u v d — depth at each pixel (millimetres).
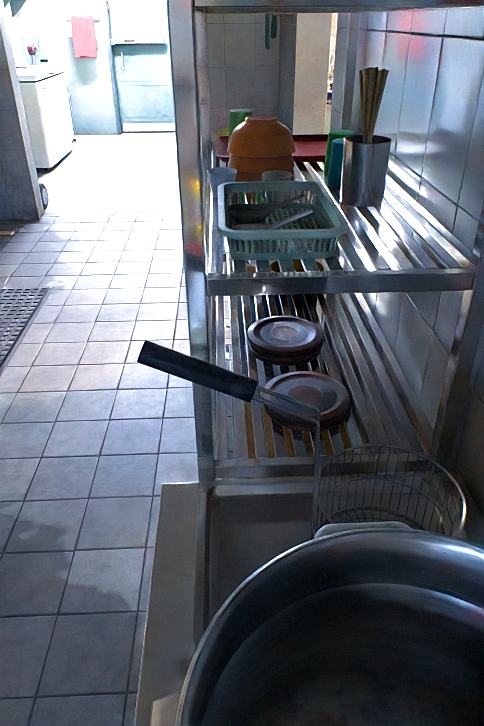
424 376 1156
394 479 860
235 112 1538
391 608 500
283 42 3421
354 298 1618
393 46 1295
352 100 1652
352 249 901
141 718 636
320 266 1659
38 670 1287
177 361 662
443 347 1051
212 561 813
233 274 819
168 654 700
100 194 4765
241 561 814
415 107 1161
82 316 2817
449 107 991
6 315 2819
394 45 1288
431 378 1115
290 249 897
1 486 1794
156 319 2784
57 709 1214
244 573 796
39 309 2873
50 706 1219
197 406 916
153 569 808
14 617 1403
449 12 979
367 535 455
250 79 3750
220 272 824
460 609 475
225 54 3667
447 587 469
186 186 731
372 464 1007
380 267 836
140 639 1350
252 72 3729
